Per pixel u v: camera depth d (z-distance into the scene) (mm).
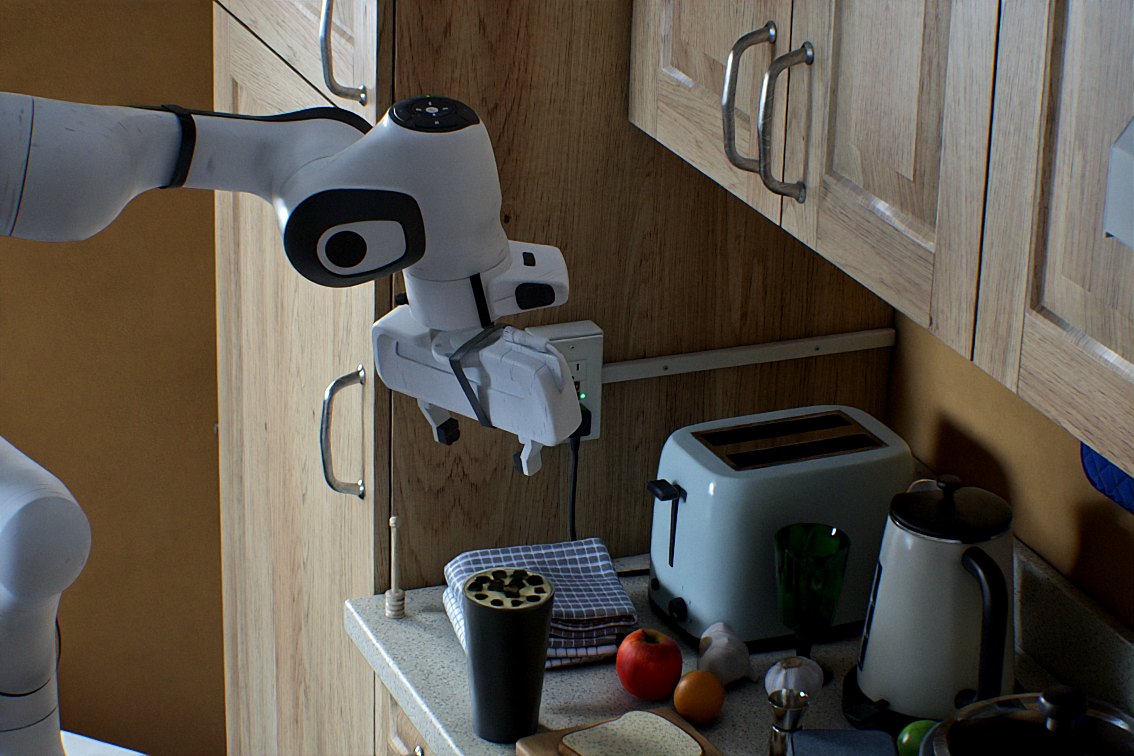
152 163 2232
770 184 2495
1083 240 2087
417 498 2927
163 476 4009
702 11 2665
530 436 2293
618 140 2868
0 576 2299
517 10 2773
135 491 4000
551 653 2785
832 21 2422
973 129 2217
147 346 3928
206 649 4137
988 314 2231
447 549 2963
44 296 3840
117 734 4129
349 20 2817
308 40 2937
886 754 2554
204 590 4101
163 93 3803
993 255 2213
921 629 2636
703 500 2790
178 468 4014
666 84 2761
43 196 2118
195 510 4049
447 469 2928
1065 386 2134
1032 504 2847
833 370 3072
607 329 2943
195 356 3962
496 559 2865
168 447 3996
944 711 2652
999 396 2885
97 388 3921
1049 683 2798
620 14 2818
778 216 2564
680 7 2715
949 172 2262
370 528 2930
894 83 2332
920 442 3056
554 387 2261
